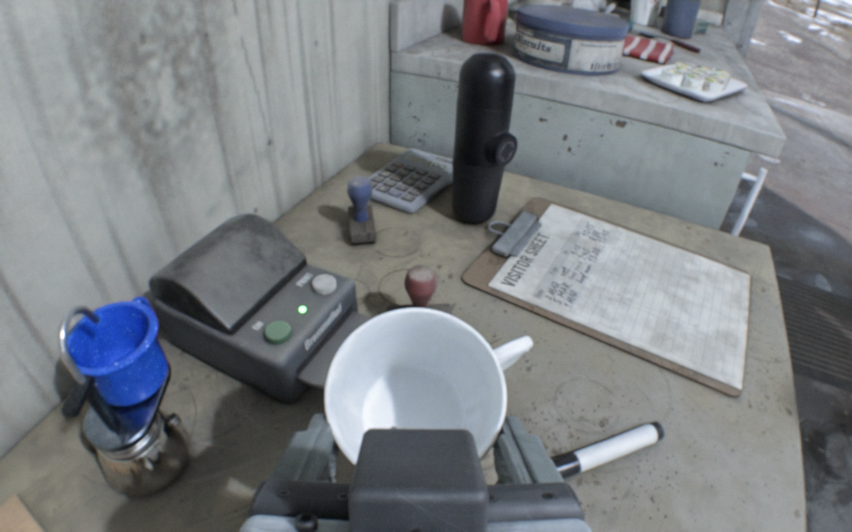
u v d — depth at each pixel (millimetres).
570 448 381
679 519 329
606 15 746
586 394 424
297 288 433
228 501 334
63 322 257
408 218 638
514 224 609
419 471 109
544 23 668
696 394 423
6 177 296
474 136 540
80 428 369
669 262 574
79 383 271
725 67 845
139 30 360
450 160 731
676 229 643
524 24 701
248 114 522
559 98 685
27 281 335
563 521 120
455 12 905
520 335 480
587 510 338
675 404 414
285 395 393
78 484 329
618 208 679
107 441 296
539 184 723
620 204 688
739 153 609
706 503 337
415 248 587
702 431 391
